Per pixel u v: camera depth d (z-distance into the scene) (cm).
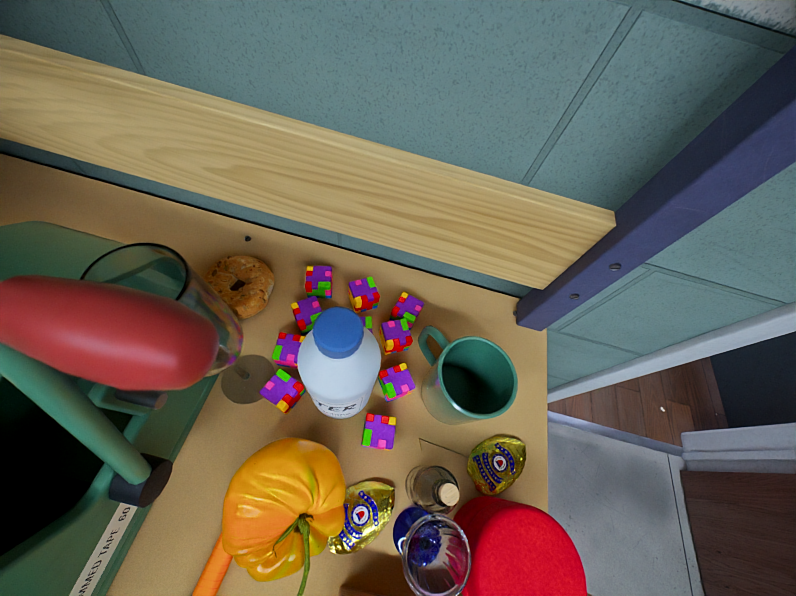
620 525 116.5
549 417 131.1
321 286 38.4
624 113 24.5
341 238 46.5
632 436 132.6
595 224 28.2
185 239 42.3
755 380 136.4
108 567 24.6
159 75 30.6
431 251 36.7
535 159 29.3
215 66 28.6
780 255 32.2
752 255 33.0
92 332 8.9
